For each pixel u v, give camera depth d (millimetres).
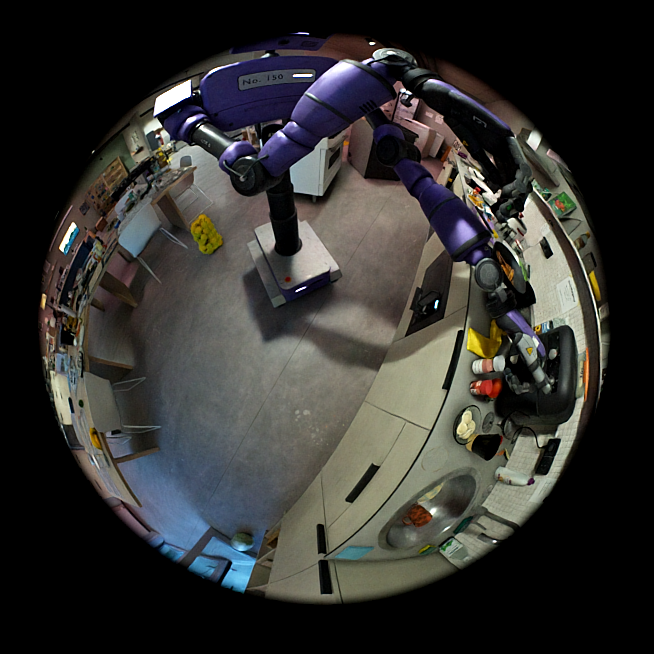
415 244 1693
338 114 174
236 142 262
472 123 80
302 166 1315
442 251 988
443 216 323
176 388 1115
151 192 850
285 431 1107
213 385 1165
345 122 201
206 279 1432
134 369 1092
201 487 827
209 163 2299
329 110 164
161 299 1345
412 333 947
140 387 1049
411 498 285
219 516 717
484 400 381
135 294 1339
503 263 523
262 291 1421
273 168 308
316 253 1228
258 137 437
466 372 408
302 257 1211
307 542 334
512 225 604
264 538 601
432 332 714
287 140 238
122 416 875
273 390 1196
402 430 521
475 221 272
